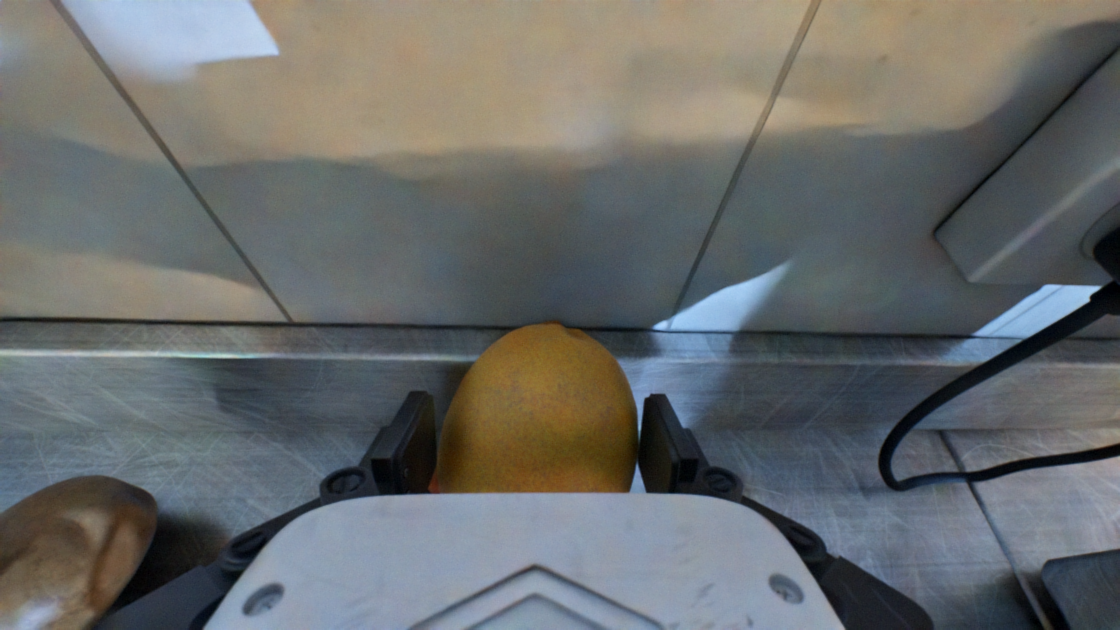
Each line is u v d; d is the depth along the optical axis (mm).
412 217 177
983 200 172
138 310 218
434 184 165
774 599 71
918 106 147
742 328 252
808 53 132
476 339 235
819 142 157
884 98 145
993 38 131
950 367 257
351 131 147
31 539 194
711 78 137
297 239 184
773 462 315
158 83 132
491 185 166
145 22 119
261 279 203
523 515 84
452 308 226
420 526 81
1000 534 300
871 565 281
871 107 147
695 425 314
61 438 283
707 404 286
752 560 78
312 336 228
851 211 184
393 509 84
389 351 227
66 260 189
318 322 232
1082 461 276
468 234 186
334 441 297
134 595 240
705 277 214
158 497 268
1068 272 174
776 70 136
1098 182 139
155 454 282
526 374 148
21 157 150
